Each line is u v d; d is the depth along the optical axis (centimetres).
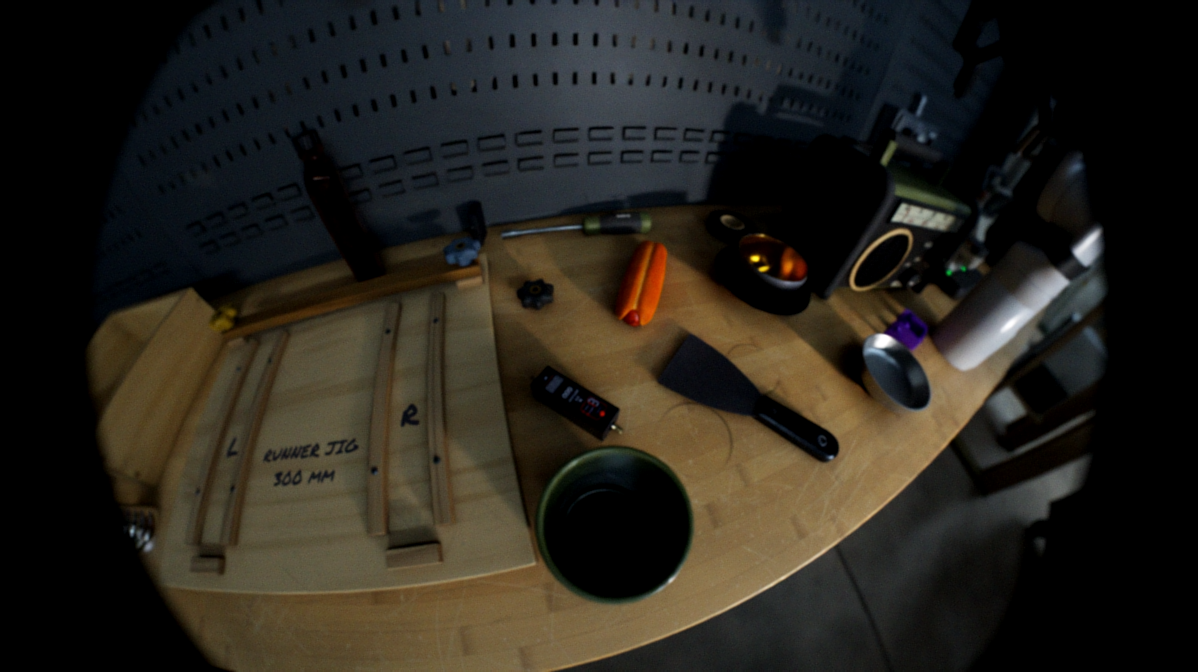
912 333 32.3
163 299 21.8
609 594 11.6
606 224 43.8
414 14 21.9
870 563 80.5
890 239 30.4
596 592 11.6
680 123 40.9
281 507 17.0
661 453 25.0
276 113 22.9
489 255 41.7
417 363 27.6
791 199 40.3
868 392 28.5
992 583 59.8
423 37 24.1
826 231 35.2
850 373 30.5
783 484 22.8
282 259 36.6
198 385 23.7
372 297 31.2
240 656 9.3
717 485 23.0
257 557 13.9
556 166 41.6
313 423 22.3
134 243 21.2
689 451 25.1
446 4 22.3
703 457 24.7
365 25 20.8
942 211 26.5
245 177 25.9
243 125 21.7
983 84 37.9
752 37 31.6
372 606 15.1
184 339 22.2
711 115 40.6
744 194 54.3
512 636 15.3
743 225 46.9
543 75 31.6
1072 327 51.7
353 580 14.9
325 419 22.8
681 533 13.8
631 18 28.2
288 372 25.5
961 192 29.1
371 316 31.3
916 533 84.4
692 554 19.5
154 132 15.3
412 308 32.3
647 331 33.7
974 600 58.3
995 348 26.9
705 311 36.1
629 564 18.6
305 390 24.4
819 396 28.6
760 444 25.3
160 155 17.4
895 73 36.8
